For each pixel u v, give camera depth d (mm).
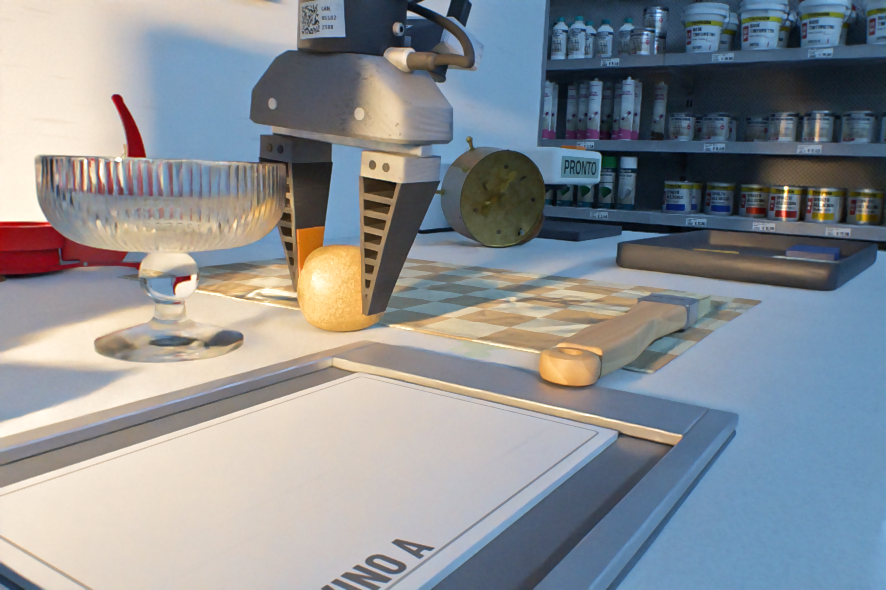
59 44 609
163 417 249
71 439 221
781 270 642
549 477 205
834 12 2344
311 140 393
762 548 184
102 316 421
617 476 215
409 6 385
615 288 592
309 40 348
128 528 167
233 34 756
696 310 450
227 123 764
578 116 2893
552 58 2847
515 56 1256
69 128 625
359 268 387
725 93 2855
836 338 437
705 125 2577
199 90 730
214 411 257
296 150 387
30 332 376
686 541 186
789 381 339
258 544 163
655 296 451
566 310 486
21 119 591
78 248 572
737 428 272
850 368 367
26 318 408
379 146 361
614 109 2848
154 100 690
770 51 2413
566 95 3211
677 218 2644
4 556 154
